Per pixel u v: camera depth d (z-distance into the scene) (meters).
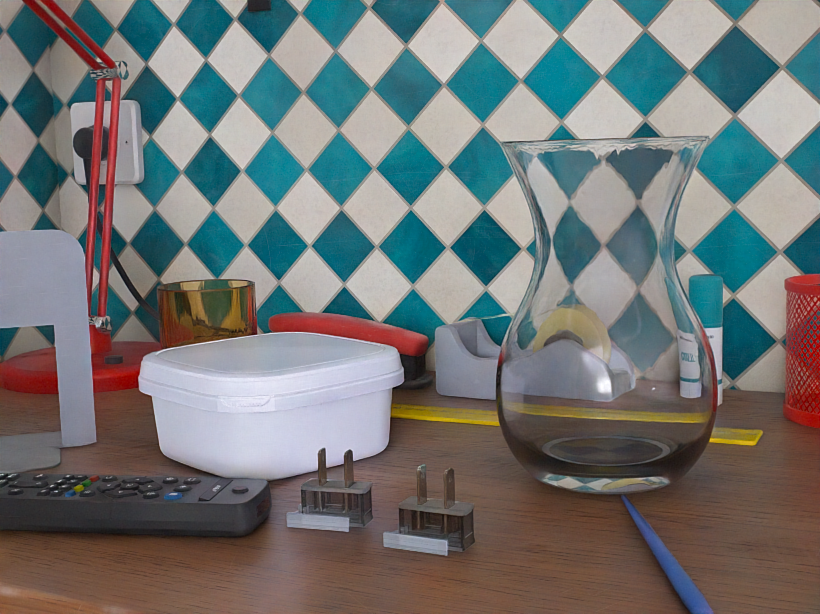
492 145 1.016
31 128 1.192
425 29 1.028
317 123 1.087
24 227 1.187
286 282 1.124
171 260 1.179
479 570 0.559
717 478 0.698
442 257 1.050
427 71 1.033
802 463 0.724
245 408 0.694
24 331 1.192
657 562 0.563
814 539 0.589
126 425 0.877
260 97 1.110
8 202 1.167
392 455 0.771
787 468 0.714
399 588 0.540
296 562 0.577
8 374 1.020
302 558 0.583
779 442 0.775
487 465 0.740
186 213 1.164
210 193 1.148
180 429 0.746
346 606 0.520
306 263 1.112
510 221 1.018
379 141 1.062
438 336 0.940
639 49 0.950
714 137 0.934
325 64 1.075
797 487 0.676
